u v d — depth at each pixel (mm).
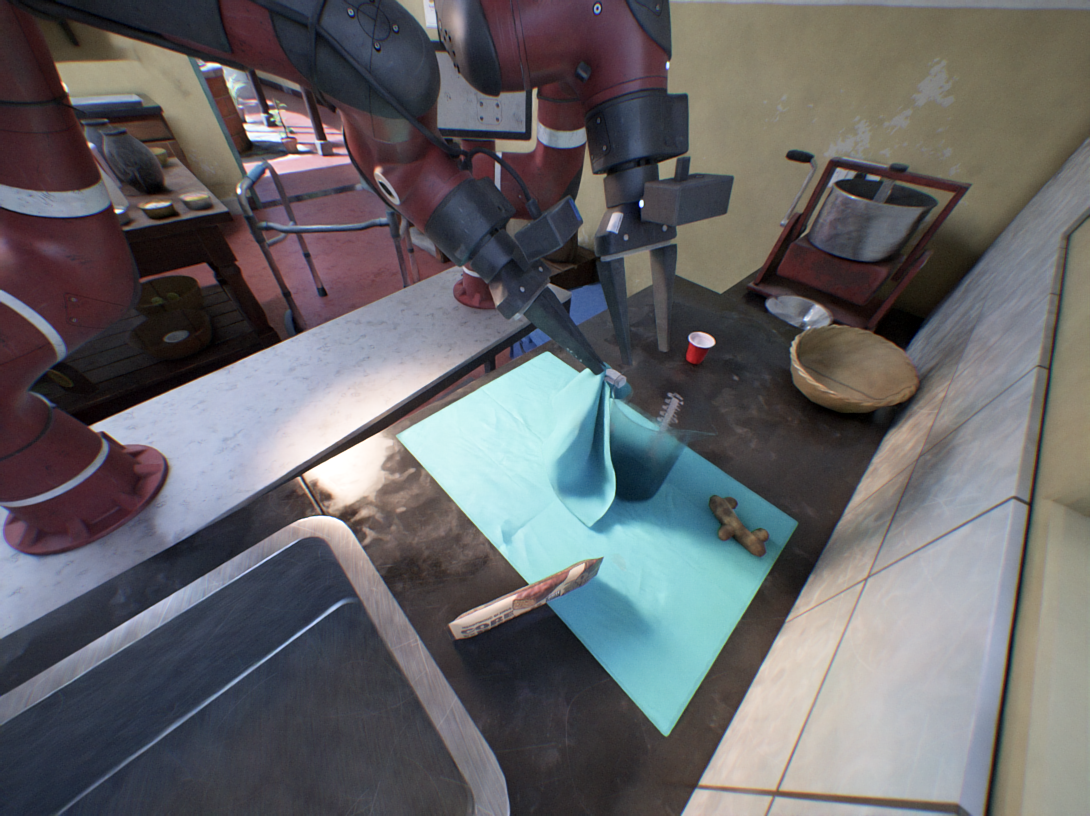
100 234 503
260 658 562
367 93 277
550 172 811
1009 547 217
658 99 355
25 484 529
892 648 242
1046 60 1000
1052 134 1044
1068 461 238
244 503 661
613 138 367
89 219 485
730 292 1474
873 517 436
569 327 474
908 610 255
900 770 176
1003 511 240
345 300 2486
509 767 357
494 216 413
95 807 457
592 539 515
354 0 250
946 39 1094
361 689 544
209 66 4350
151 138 2509
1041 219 782
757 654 428
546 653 422
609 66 342
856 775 197
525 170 825
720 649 430
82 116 2268
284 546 493
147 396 1829
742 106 1505
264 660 564
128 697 445
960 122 1145
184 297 1833
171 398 815
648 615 452
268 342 1798
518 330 1057
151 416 778
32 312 451
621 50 335
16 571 562
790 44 1327
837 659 291
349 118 305
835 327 795
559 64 356
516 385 723
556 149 774
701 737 377
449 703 387
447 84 800
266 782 476
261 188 3914
